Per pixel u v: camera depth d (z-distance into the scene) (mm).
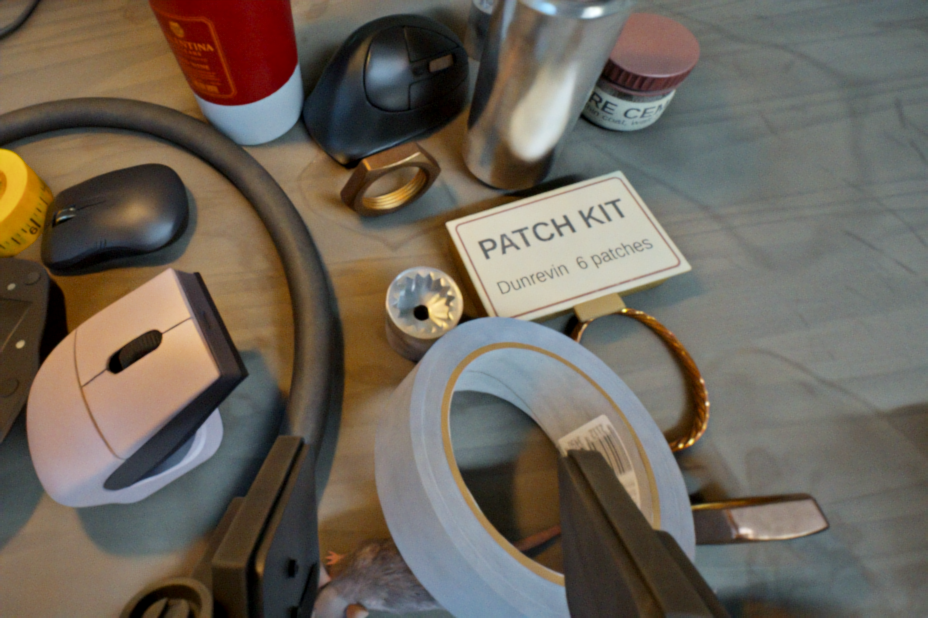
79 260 315
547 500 238
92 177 368
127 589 238
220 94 317
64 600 239
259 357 288
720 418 247
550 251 275
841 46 353
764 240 289
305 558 97
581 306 258
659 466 200
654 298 280
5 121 376
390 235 318
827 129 321
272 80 318
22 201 326
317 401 251
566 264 270
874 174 303
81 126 396
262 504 85
